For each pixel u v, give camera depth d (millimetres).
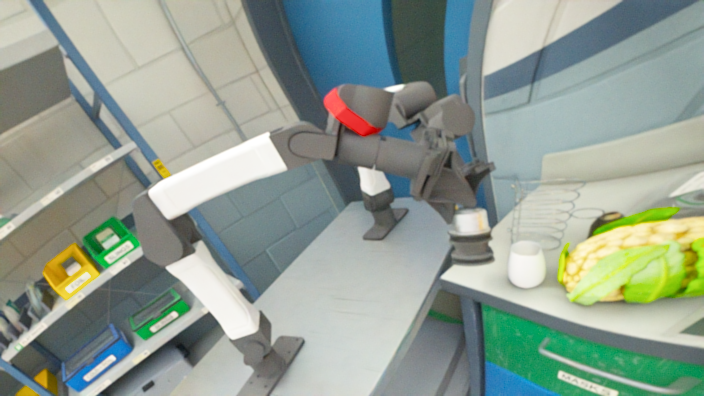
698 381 438
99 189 1299
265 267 1840
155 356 1520
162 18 1102
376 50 1017
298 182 1704
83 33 1028
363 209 1149
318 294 884
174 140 1342
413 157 377
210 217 1585
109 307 1545
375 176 829
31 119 1057
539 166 801
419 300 703
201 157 1433
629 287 426
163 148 1338
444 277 726
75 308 1470
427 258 794
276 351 776
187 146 1380
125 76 1128
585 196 692
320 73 1267
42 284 1352
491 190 979
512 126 781
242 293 1844
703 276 396
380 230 971
